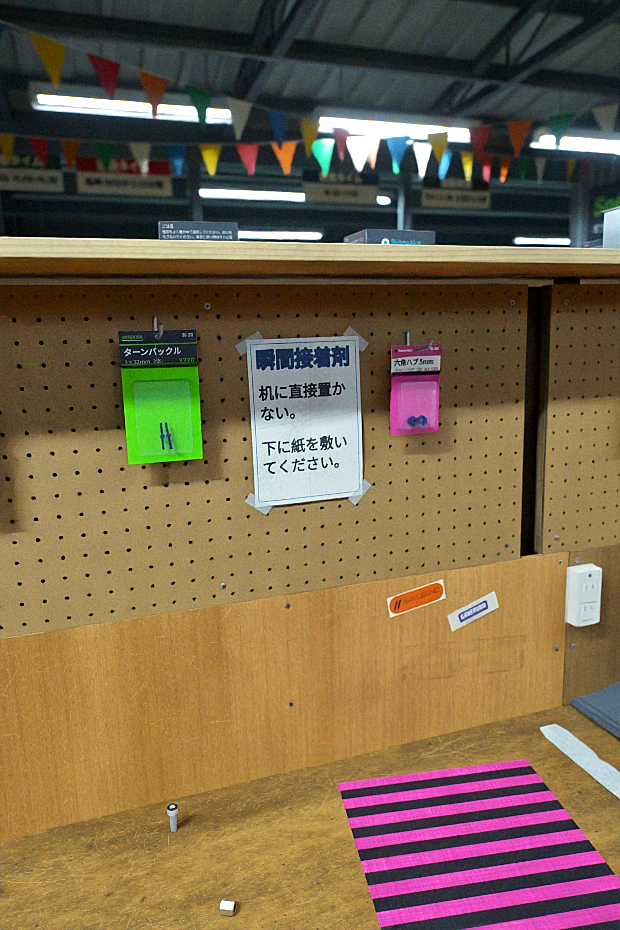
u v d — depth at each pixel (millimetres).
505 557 957
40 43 3049
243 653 849
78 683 787
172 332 729
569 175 6202
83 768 806
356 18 4693
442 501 907
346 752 924
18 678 764
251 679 859
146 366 727
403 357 824
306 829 790
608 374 962
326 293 806
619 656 1060
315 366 816
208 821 808
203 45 4046
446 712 968
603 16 3830
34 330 709
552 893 686
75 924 669
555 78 5518
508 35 4700
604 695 1043
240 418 797
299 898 692
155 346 726
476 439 908
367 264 710
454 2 4568
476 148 4416
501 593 965
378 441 861
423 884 703
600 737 953
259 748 879
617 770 879
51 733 787
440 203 6475
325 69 5311
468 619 952
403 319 844
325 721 905
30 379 716
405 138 4468
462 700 974
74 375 730
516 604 977
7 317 699
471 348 888
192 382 747
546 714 1015
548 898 680
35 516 741
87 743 803
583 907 668
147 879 723
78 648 780
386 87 5628
